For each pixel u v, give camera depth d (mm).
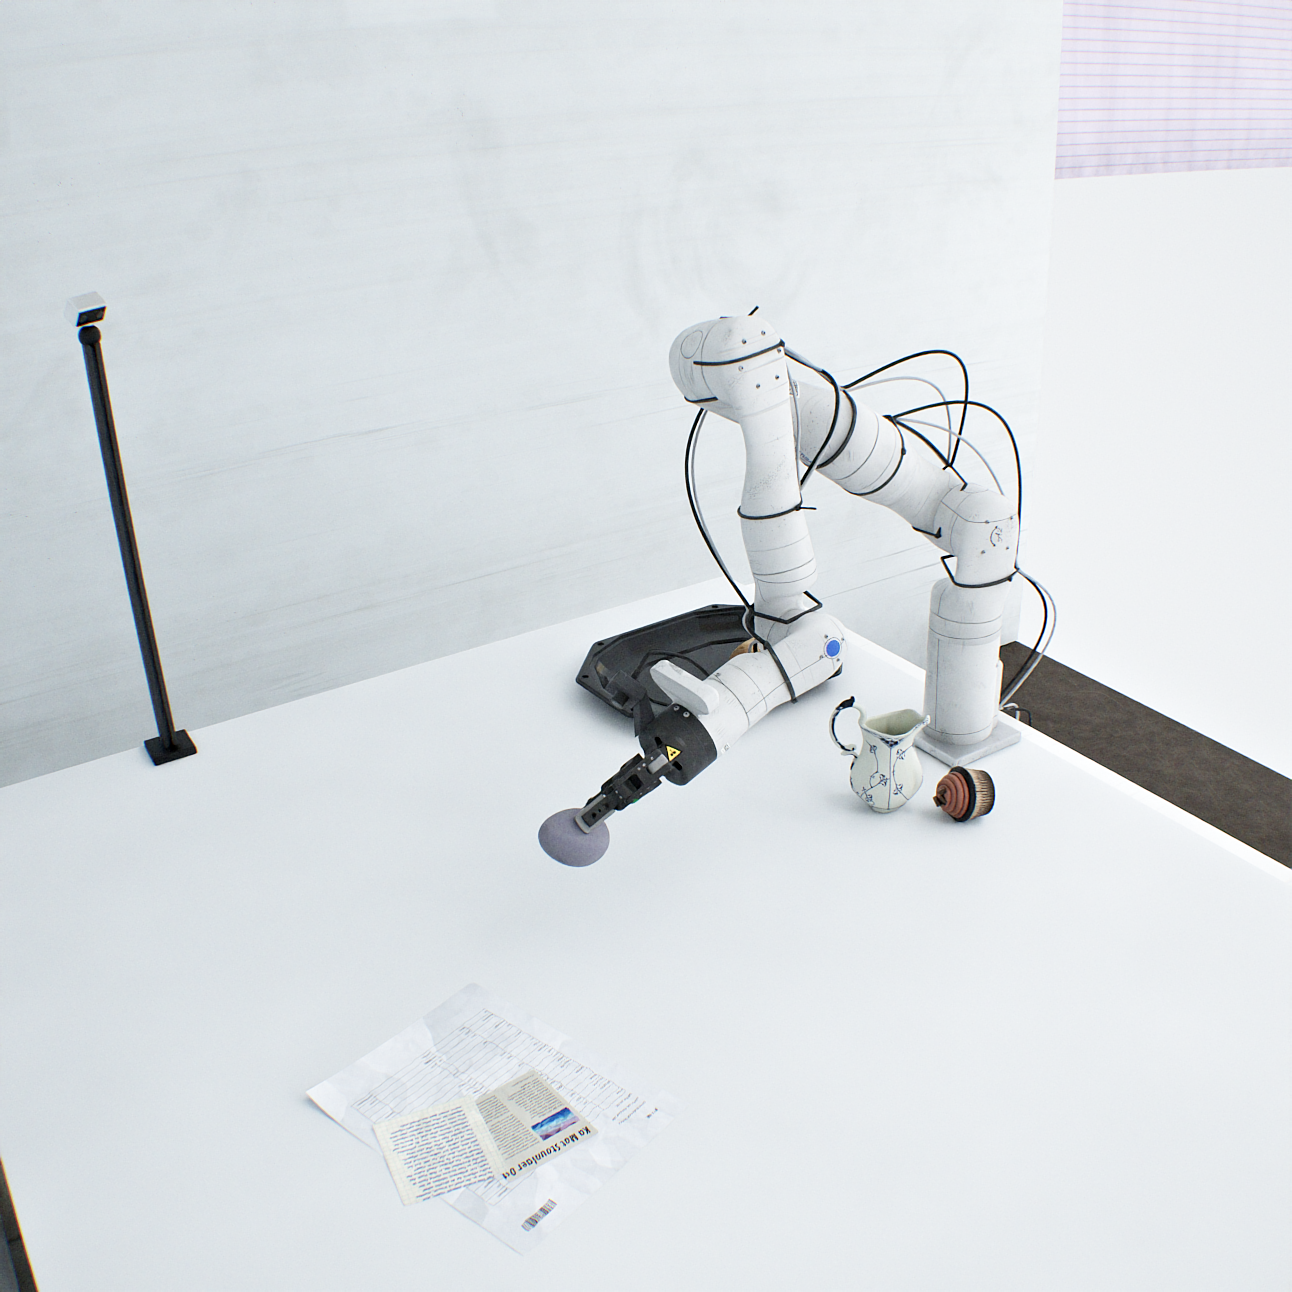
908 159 2792
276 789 1658
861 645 1991
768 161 2605
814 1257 1002
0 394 1988
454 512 2520
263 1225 1037
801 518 1390
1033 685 3361
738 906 1421
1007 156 2942
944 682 1657
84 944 1375
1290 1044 1183
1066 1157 1081
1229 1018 1222
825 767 1673
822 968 1323
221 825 1585
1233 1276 954
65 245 1960
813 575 1408
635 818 1581
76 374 2044
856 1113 1142
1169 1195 1034
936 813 1570
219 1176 1085
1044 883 1436
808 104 2604
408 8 2109
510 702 1853
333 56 2075
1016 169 2971
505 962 1346
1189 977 1280
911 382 3033
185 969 1338
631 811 1595
